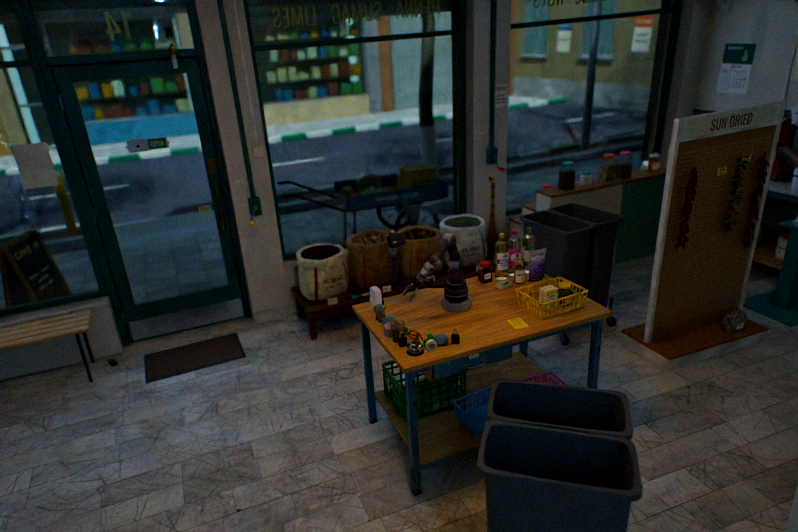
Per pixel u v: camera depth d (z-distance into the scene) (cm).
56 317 428.1
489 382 354.7
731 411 346.9
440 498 298.0
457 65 508.7
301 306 491.0
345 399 382.3
